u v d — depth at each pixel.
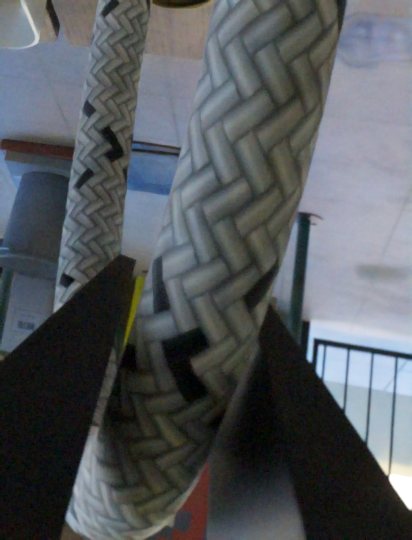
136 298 4.639
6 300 3.483
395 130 2.633
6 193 3.884
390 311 4.352
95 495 0.089
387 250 3.578
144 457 0.082
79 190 0.162
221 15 0.073
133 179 3.375
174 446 0.081
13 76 2.816
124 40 0.175
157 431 0.081
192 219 0.074
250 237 0.072
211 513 0.086
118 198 0.162
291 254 3.864
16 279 4.758
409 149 2.728
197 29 0.546
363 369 5.727
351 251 3.675
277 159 0.071
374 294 4.146
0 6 0.550
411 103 2.470
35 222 3.212
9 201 3.978
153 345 0.078
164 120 2.889
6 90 2.922
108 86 0.171
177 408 0.079
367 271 3.863
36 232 3.196
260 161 0.071
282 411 0.076
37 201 3.244
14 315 4.686
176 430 0.080
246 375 0.084
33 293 4.714
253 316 0.076
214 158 0.072
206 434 0.082
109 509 0.088
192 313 0.075
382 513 0.069
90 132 0.167
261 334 0.083
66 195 3.265
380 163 2.858
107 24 0.177
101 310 0.081
